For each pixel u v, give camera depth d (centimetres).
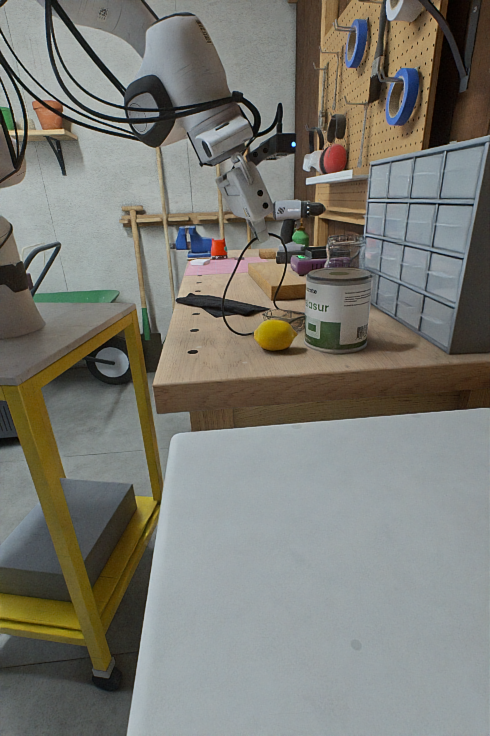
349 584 29.4
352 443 45.9
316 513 36.1
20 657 105.8
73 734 90.0
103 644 92.0
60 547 77.1
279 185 253.9
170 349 68.3
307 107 210.7
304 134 220.8
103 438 202.3
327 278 59.9
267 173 250.4
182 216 254.2
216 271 138.4
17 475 177.1
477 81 81.2
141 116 59.1
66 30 212.4
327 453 44.3
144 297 262.1
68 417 223.4
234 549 32.7
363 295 60.8
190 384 56.0
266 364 60.7
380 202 88.5
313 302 62.8
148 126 59.5
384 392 59.7
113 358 251.1
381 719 21.8
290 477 40.8
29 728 91.3
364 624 26.6
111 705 94.9
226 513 36.4
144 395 111.5
